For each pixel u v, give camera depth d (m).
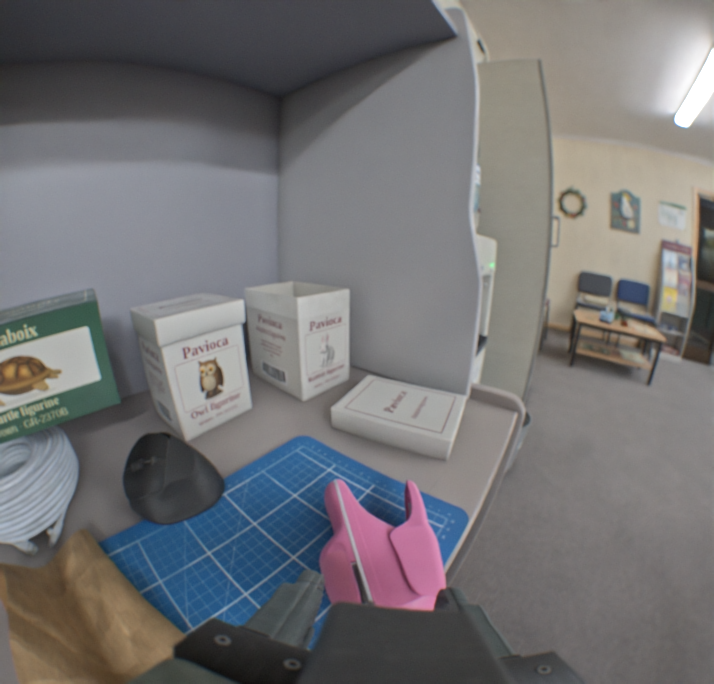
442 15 0.226
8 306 0.221
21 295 0.236
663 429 1.133
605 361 2.246
